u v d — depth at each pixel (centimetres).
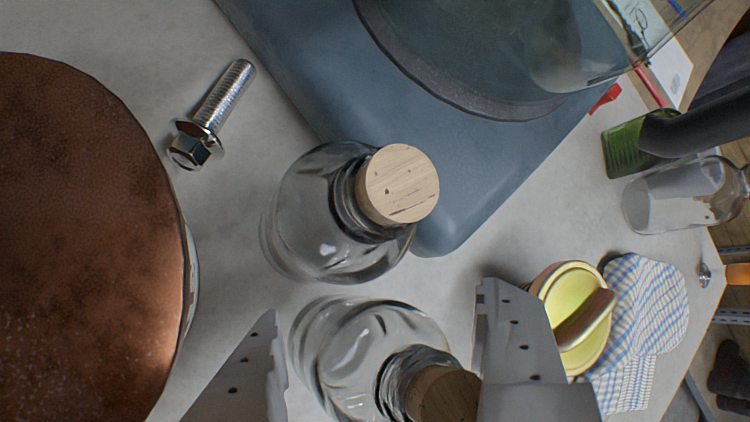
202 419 6.5
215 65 17.3
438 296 18.9
